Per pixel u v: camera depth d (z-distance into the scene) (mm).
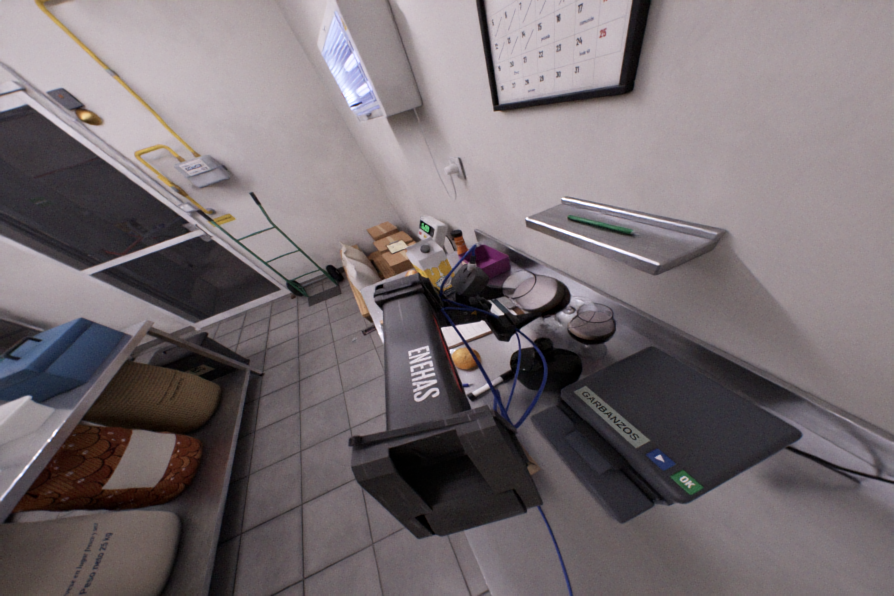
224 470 1313
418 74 757
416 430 148
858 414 362
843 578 309
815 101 237
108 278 2280
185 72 1631
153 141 1783
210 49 1605
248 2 1539
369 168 2388
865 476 356
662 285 502
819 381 377
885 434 341
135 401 1312
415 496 151
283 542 1137
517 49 441
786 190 287
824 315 326
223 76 1698
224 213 2218
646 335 603
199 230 2211
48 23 1360
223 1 1506
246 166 2056
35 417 979
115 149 1745
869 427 350
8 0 1283
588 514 405
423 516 173
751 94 265
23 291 2086
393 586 948
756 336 412
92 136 1671
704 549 351
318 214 2502
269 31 1640
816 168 260
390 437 149
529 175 626
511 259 975
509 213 815
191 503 1225
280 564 1080
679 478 309
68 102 1533
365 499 1185
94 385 1057
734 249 363
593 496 420
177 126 1776
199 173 1863
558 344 655
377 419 1477
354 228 2728
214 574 1110
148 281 2346
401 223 2886
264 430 1613
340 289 2736
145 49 1521
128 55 1514
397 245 2235
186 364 1779
